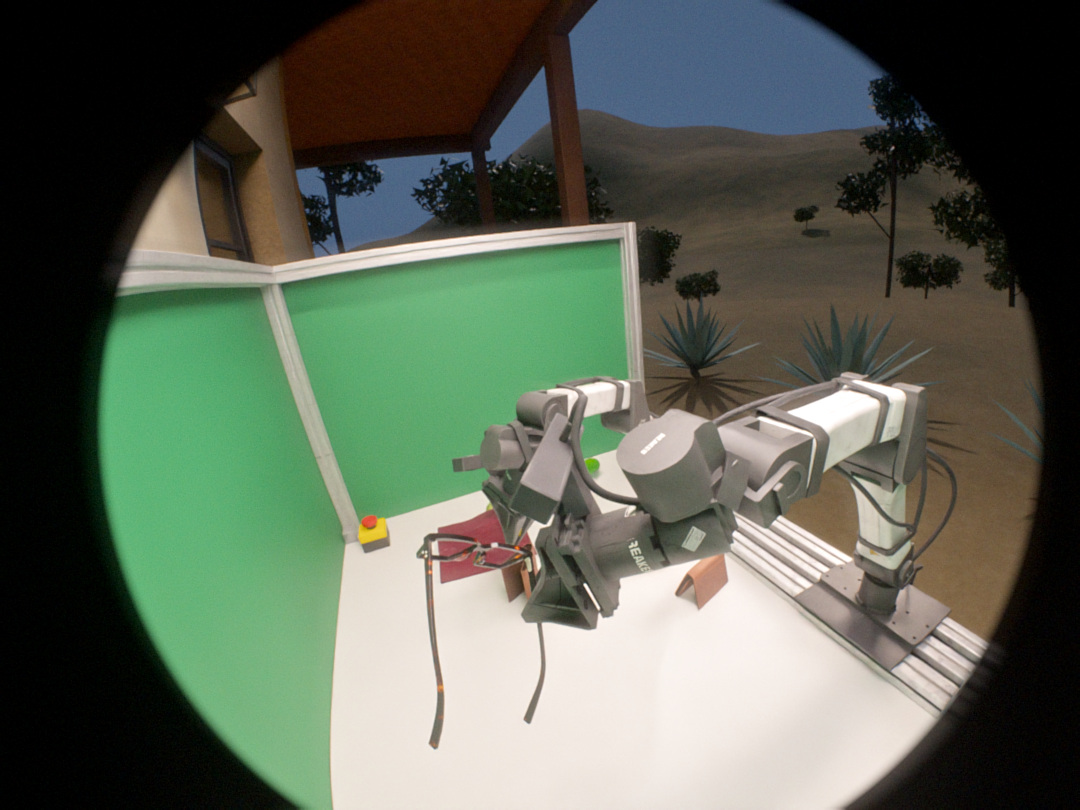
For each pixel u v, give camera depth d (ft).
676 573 2.839
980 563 5.361
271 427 2.513
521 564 2.780
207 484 1.557
